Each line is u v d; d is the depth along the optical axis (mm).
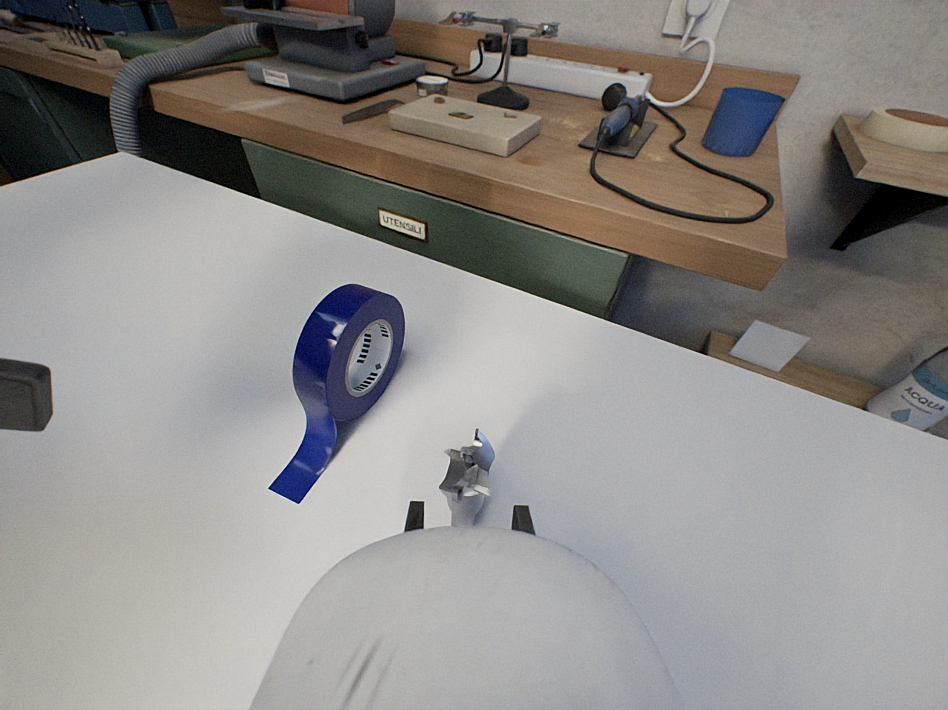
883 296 720
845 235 688
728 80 623
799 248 736
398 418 203
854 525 176
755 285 355
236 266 289
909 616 152
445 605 60
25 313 243
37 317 241
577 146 494
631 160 470
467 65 796
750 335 799
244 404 205
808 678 137
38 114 807
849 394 785
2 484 169
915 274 678
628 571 158
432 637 55
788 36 577
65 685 126
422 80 611
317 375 159
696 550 165
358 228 563
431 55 818
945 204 481
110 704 123
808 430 211
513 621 58
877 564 165
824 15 549
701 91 647
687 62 633
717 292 860
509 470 186
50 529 158
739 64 620
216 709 124
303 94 596
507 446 195
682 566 160
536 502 176
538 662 53
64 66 662
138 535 158
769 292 809
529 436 200
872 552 168
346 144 478
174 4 1054
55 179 371
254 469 180
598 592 70
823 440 207
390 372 214
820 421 216
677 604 151
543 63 665
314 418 181
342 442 192
